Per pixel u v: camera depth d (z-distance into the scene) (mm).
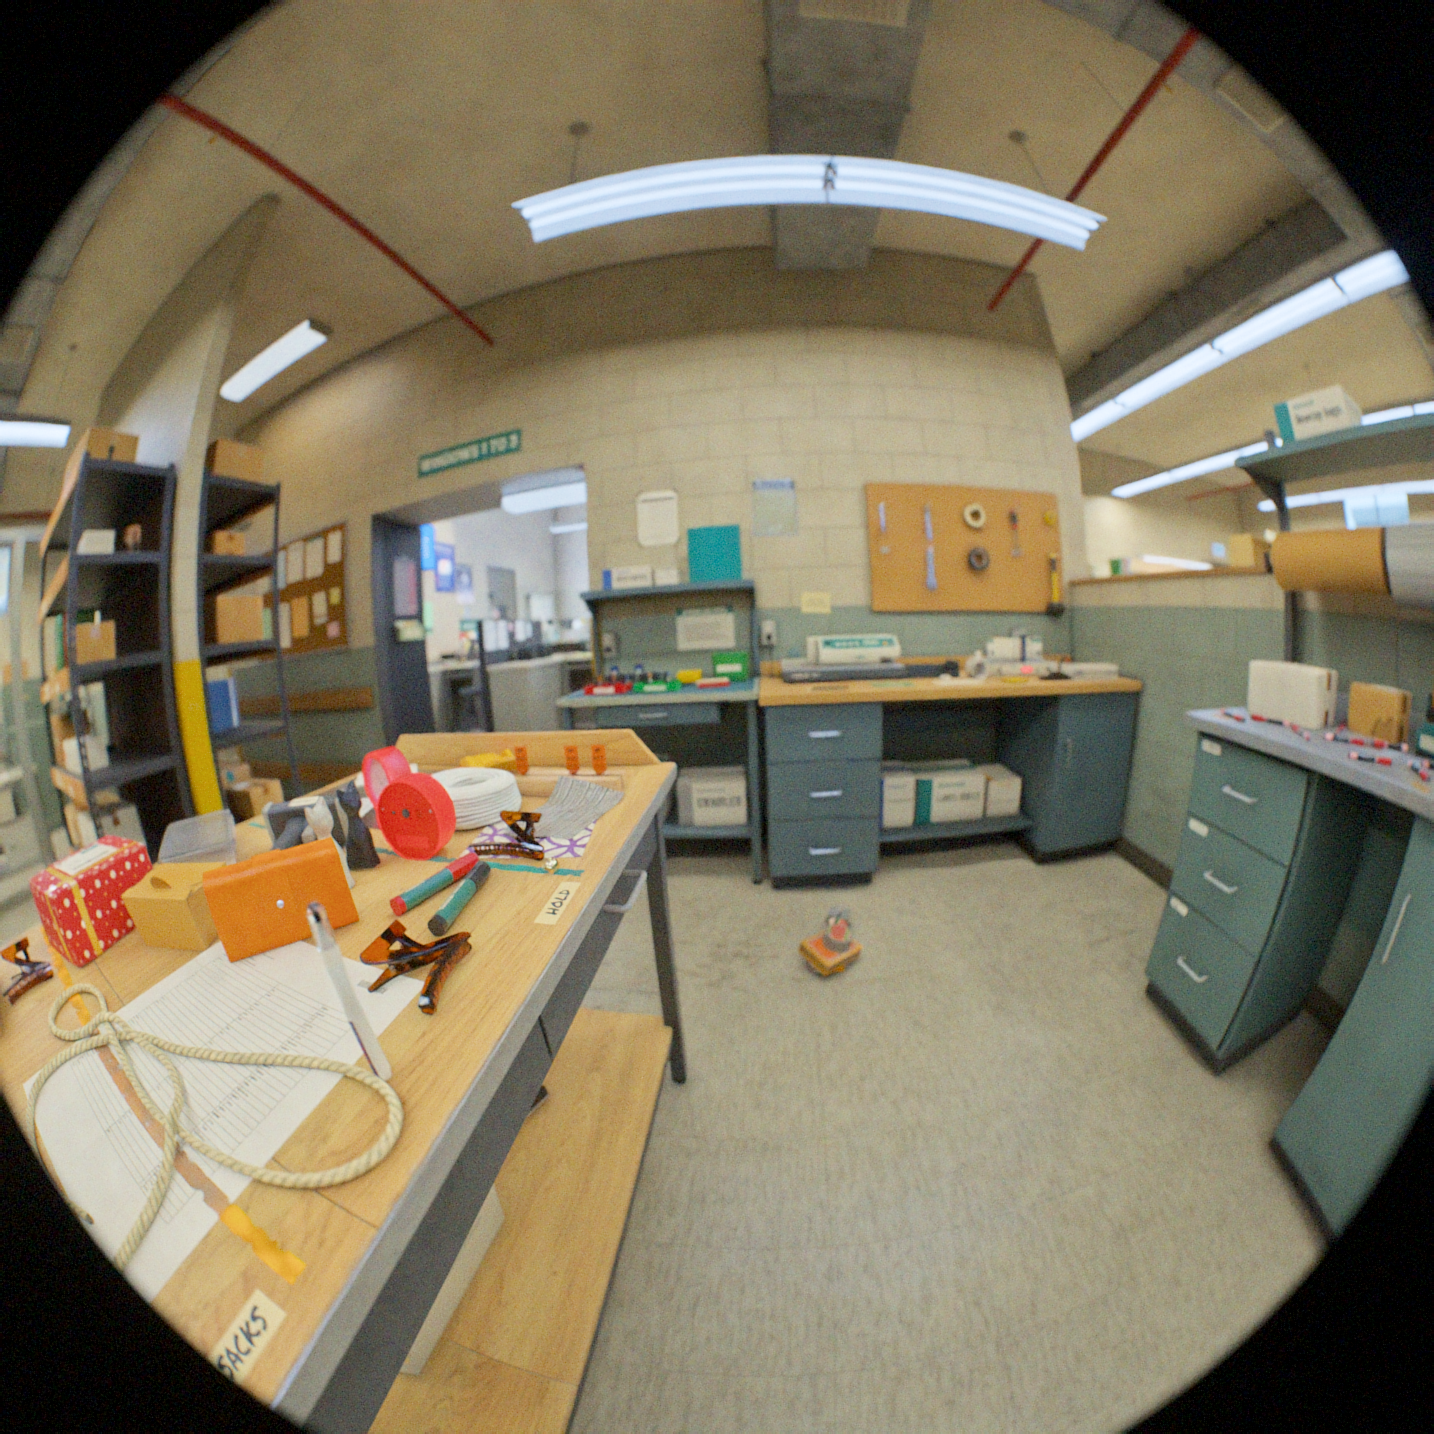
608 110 1125
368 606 2840
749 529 2553
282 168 546
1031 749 2153
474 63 653
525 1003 343
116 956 210
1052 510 2328
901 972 1511
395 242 1612
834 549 2525
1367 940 368
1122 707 1837
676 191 1290
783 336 2360
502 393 2551
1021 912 1712
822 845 2067
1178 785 1533
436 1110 221
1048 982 1279
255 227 829
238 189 610
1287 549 700
